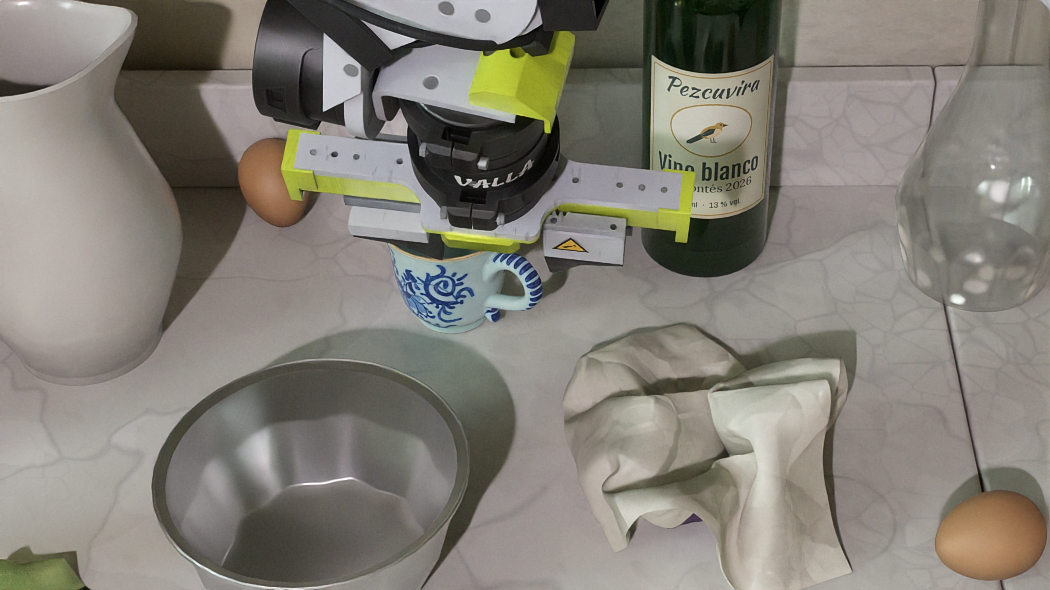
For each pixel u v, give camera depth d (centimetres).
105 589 90.7
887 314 104.4
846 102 109.1
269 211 110.3
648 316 104.9
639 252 109.3
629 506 87.9
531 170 76.7
